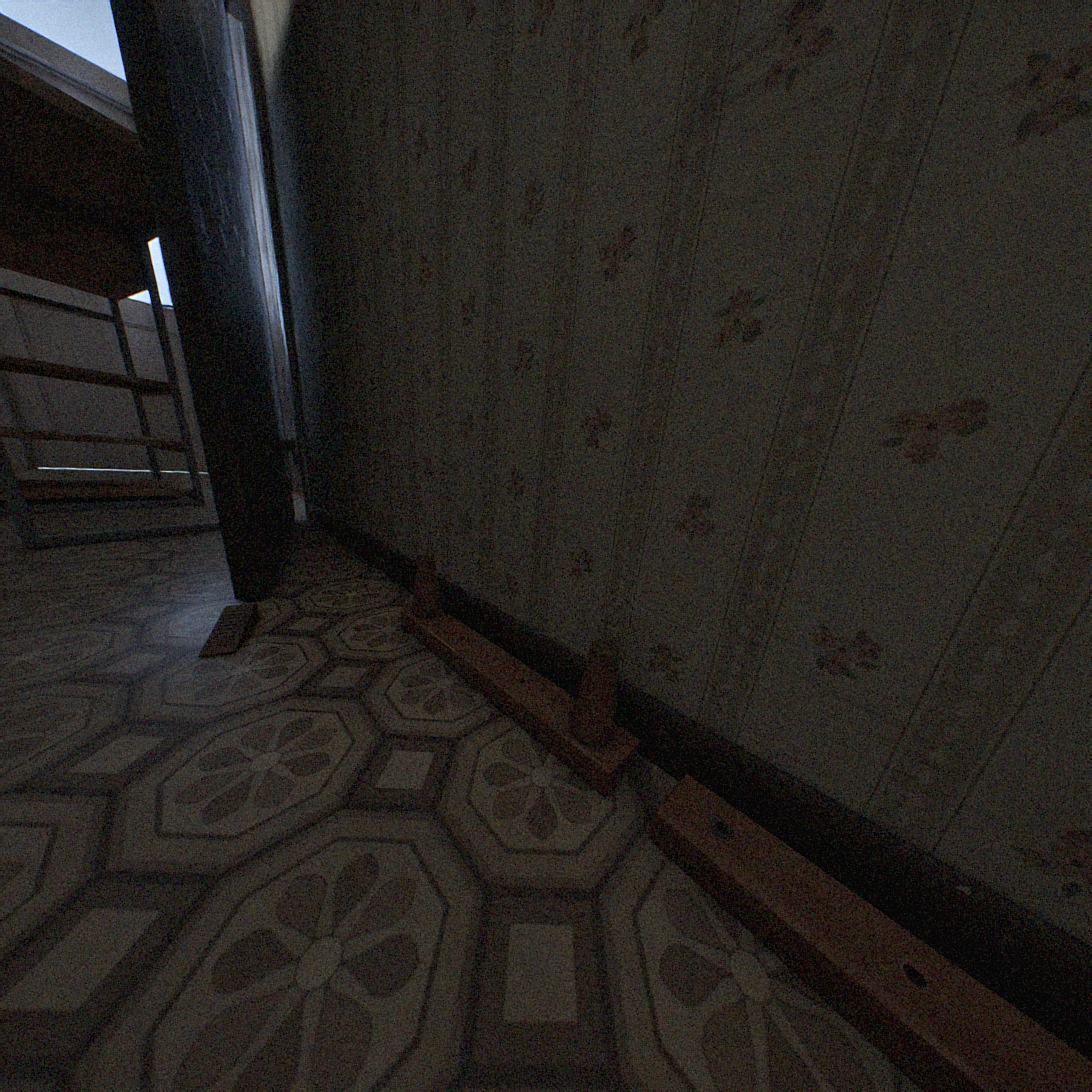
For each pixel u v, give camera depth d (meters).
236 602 0.658
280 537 0.961
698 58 0.264
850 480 0.242
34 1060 0.173
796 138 0.234
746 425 0.281
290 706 0.416
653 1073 0.186
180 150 0.470
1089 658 0.186
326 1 0.648
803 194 0.236
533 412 0.445
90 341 2.034
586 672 0.347
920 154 0.199
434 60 0.469
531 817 0.314
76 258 1.097
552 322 0.401
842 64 0.214
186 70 0.536
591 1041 0.195
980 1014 0.194
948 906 0.232
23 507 0.799
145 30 0.428
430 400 0.616
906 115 0.200
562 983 0.215
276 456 1.041
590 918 0.248
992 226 0.186
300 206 0.918
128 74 0.431
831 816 0.274
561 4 0.333
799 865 0.261
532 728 0.401
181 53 0.520
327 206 0.795
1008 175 0.180
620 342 0.346
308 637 0.565
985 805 0.222
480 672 0.461
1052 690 0.196
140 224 1.136
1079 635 0.187
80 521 1.077
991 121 0.181
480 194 0.449
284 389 1.919
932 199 0.198
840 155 0.221
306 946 0.221
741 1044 0.199
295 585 0.758
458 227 0.489
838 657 0.263
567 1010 0.205
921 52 0.193
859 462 0.237
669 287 0.305
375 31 0.554
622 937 0.239
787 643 0.285
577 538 0.427
